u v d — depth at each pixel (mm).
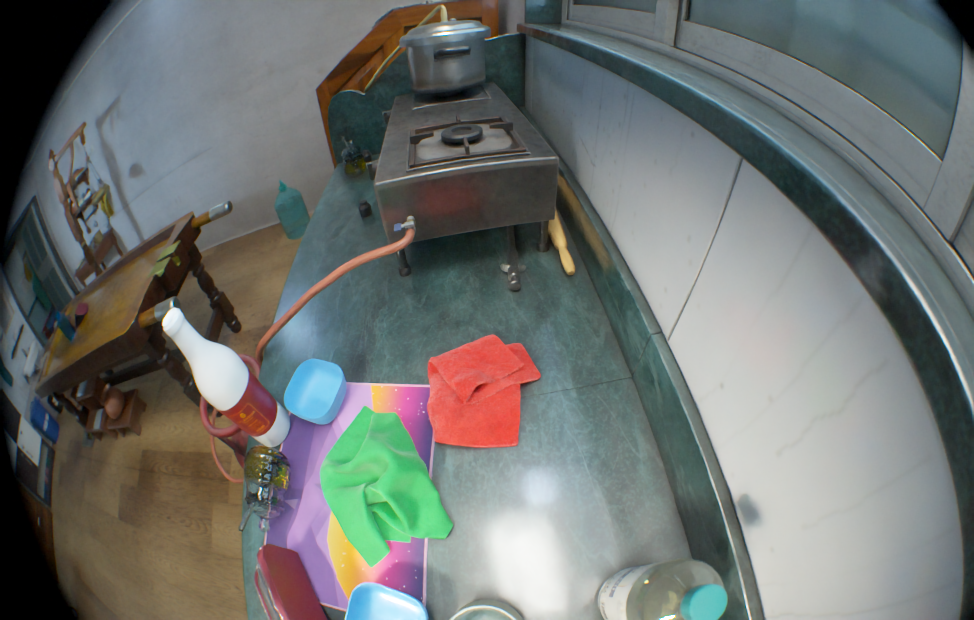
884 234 125
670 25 411
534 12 787
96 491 749
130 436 1098
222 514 1009
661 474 463
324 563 366
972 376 62
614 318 601
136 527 778
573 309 646
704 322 372
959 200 91
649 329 480
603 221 623
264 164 1890
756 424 293
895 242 123
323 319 628
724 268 320
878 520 128
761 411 285
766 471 275
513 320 629
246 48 1159
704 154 306
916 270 108
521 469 472
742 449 316
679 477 424
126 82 634
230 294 1817
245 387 377
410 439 482
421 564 384
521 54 911
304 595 299
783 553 232
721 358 347
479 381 501
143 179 1381
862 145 199
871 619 93
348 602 337
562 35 523
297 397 504
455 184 554
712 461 362
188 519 940
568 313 640
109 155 957
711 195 314
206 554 867
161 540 810
